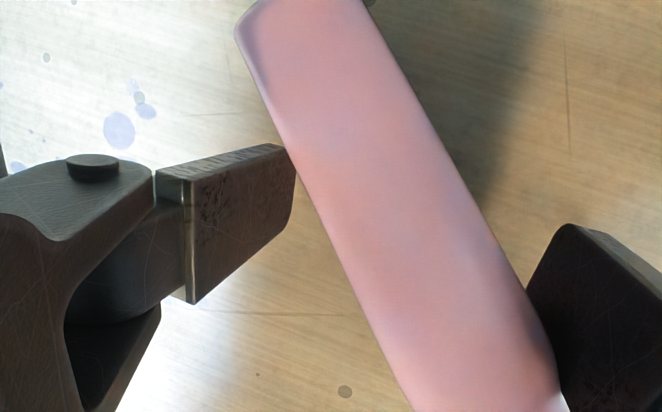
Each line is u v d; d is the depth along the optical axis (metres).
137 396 0.134
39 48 0.113
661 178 0.088
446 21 0.090
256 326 0.118
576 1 0.084
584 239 0.053
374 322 0.055
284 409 0.123
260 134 0.105
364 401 0.116
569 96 0.088
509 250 0.098
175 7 0.102
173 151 0.111
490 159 0.094
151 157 0.113
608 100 0.087
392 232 0.052
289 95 0.061
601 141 0.089
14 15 0.112
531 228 0.096
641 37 0.083
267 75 0.064
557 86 0.088
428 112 0.095
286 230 0.109
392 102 0.055
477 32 0.089
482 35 0.089
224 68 0.103
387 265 0.051
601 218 0.092
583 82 0.087
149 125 0.111
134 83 0.109
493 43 0.089
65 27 0.109
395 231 0.051
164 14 0.103
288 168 0.071
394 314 0.050
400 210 0.052
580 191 0.092
